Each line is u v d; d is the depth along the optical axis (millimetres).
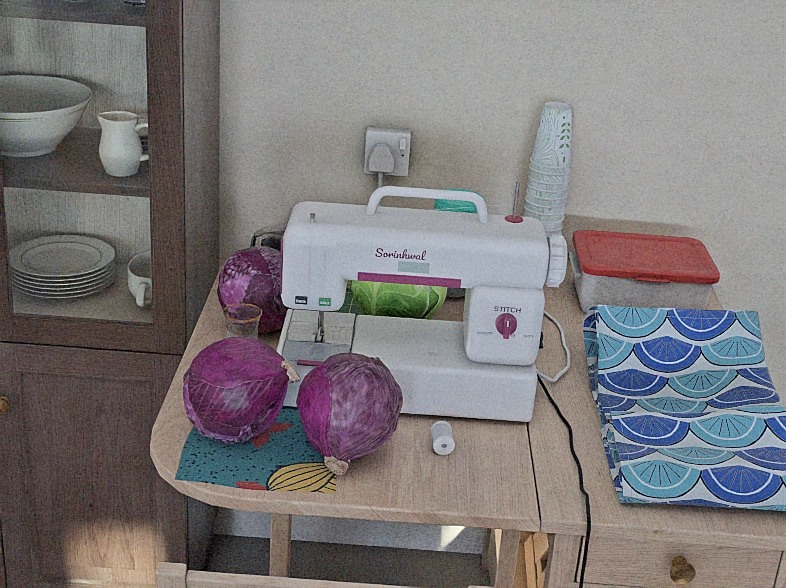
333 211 1699
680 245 2176
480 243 1642
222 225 2345
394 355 1720
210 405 1557
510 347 1687
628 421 1649
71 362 2059
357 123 2245
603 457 1663
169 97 1848
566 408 1784
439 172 2281
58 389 2088
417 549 2649
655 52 2167
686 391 1799
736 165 2254
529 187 2179
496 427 1720
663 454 1587
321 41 2180
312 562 2581
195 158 2008
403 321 1826
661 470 1556
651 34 2153
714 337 1831
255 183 2304
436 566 2597
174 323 2019
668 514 1545
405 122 2241
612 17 2142
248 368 1561
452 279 1660
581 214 2308
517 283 1660
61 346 2050
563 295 2169
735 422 1629
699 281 2044
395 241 1642
